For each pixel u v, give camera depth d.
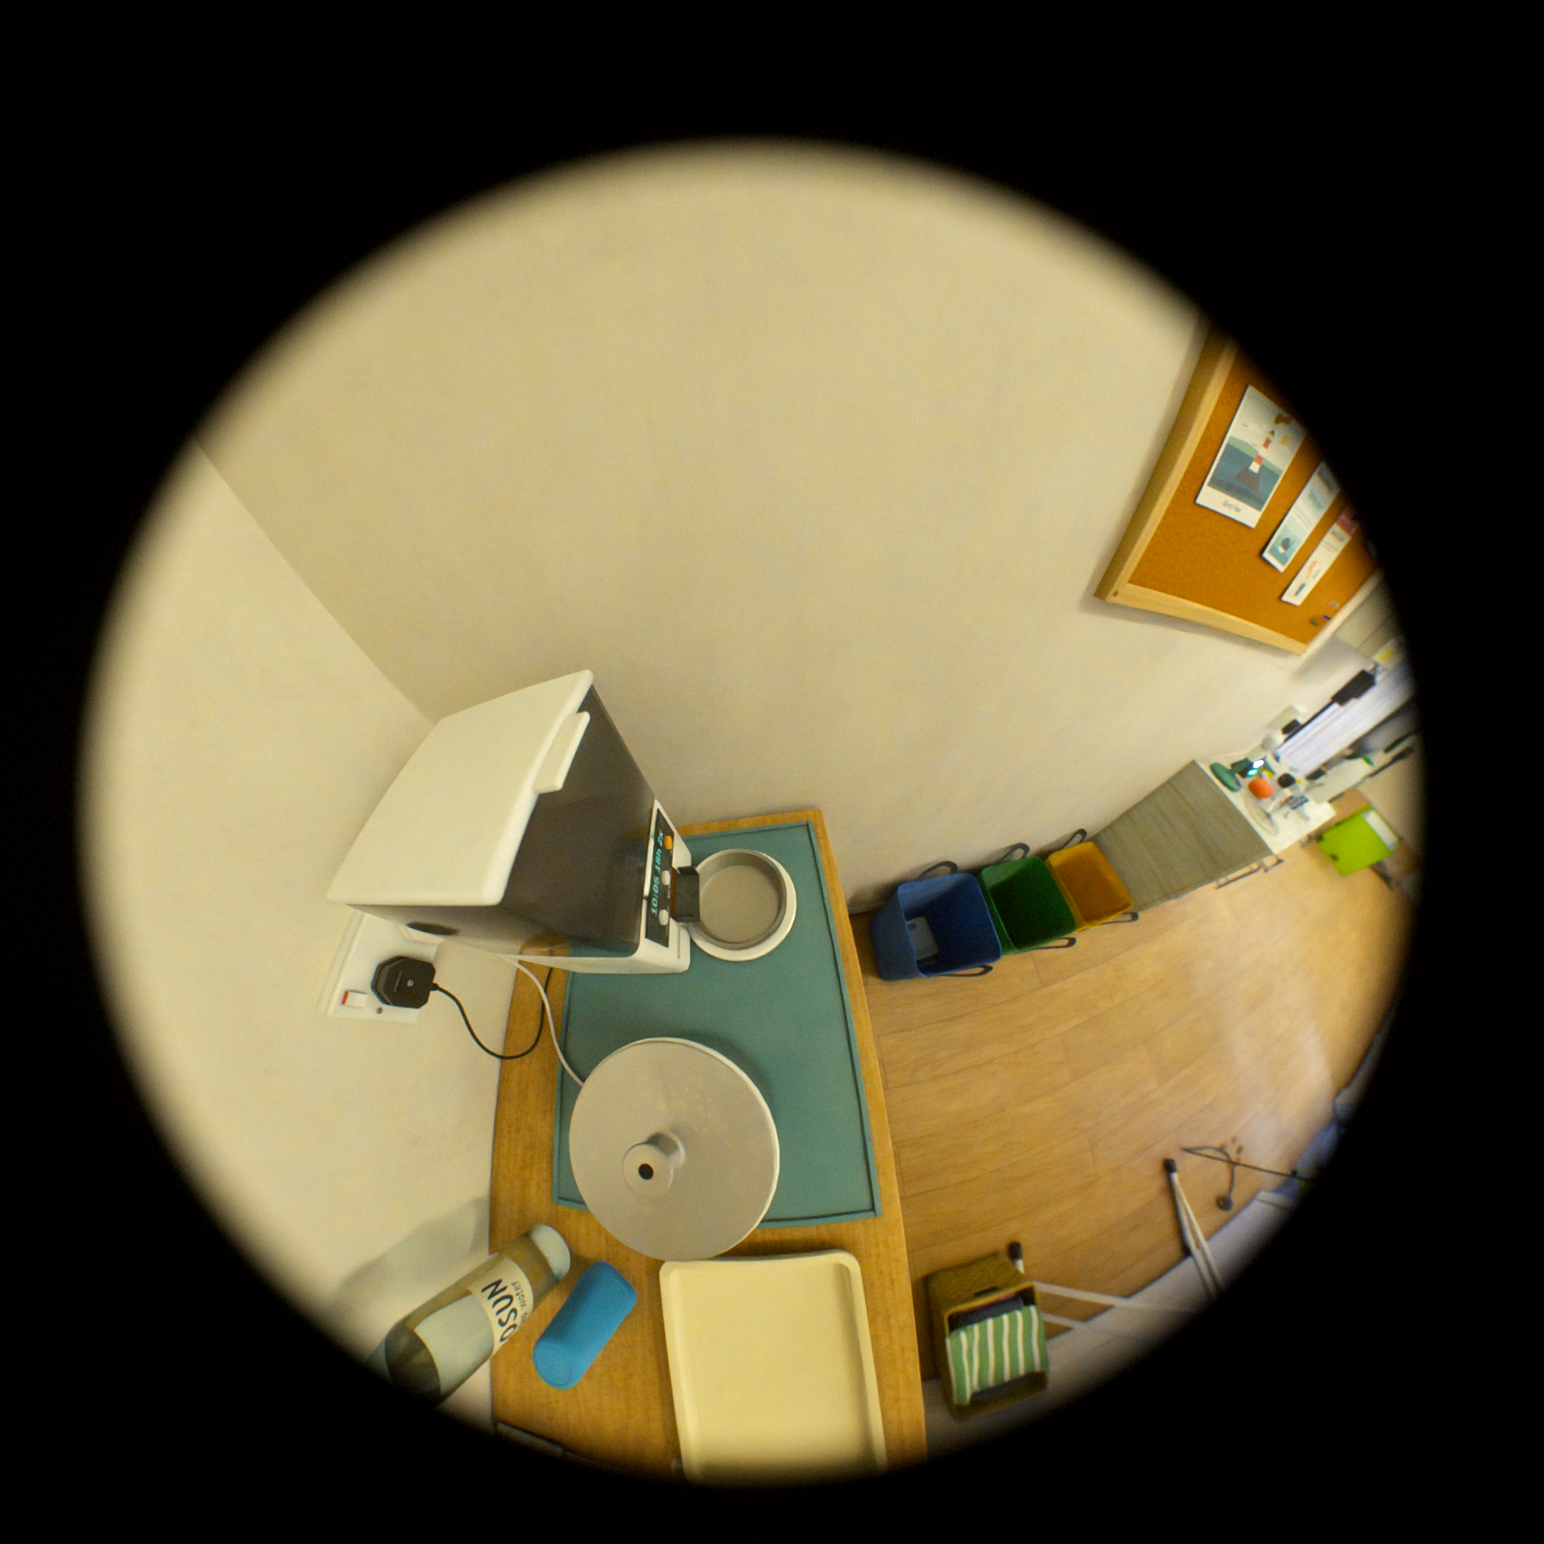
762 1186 0.148
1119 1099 0.548
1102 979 0.808
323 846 0.154
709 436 0.131
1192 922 0.793
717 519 0.177
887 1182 0.191
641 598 0.221
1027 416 0.100
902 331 0.075
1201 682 0.269
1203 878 0.448
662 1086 0.199
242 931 0.083
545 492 0.141
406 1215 0.103
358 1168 0.094
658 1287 0.139
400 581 0.155
